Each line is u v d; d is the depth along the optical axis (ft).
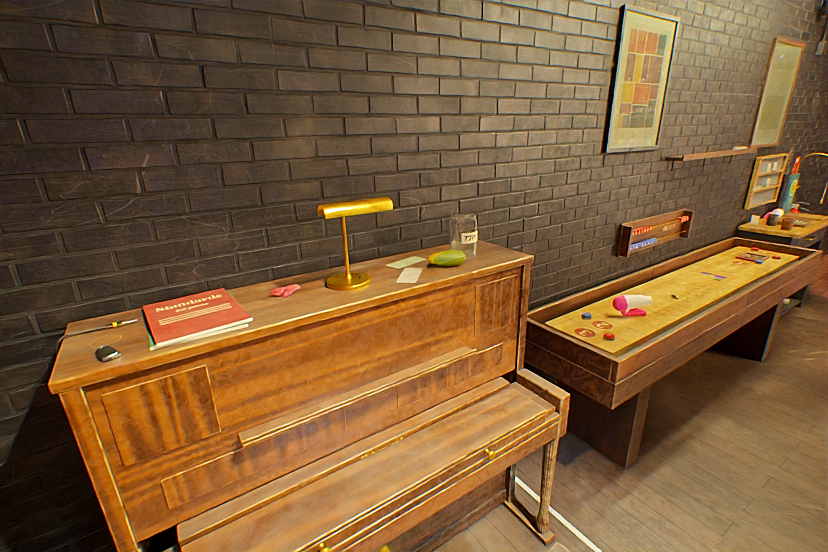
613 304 7.379
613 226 8.443
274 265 4.723
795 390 9.479
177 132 3.864
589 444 8.000
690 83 8.635
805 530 6.238
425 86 5.189
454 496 4.493
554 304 7.714
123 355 3.164
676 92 8.424
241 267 4.515
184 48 3.726
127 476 3.334
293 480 4.107
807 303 13.973
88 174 3.592
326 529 3.638
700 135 9.470
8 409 3.711
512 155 6.341
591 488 7.057
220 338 3.396
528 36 5.894
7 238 3.408
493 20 5.490
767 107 10.998
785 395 9.315
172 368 3.306
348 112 4.725
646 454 7.753
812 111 13.060
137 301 4.049
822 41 11.768
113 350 3.155
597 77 6.953
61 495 4.132
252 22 3.965
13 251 3.451
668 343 6.512
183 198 4.034
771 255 10.609
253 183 4.358
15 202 3.378
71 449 4.070
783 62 10.804
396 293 4.278
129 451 3.279
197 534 3.601
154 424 3.331
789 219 11.481
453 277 4.672
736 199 11.577
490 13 5.435
